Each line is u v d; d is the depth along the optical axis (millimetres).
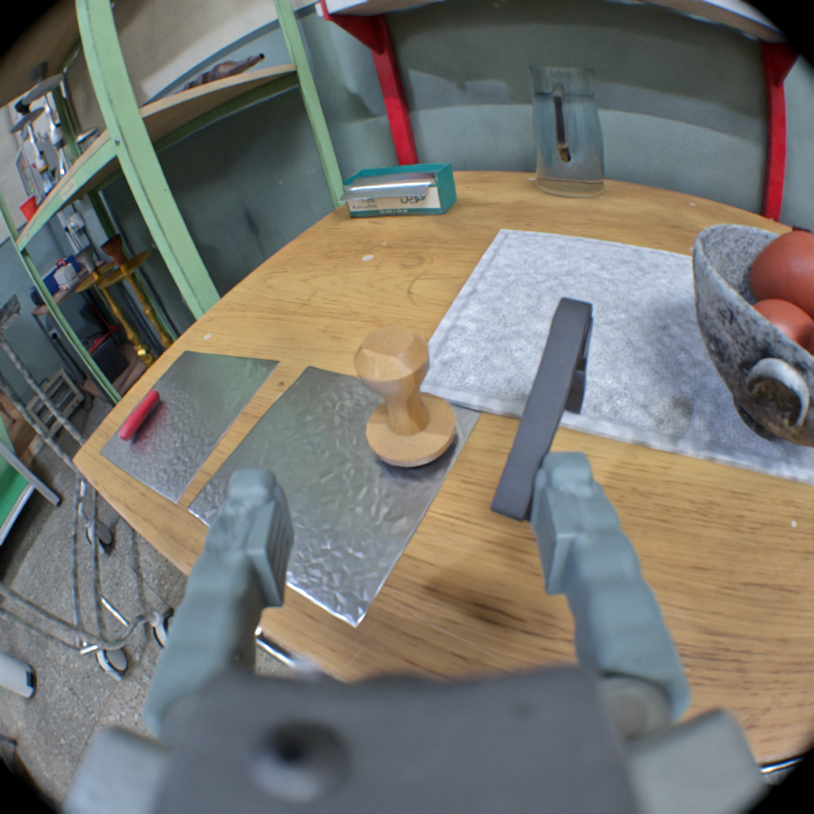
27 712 611
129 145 327
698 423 188
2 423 1726
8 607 982
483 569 171
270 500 118
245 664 68
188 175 888
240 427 270
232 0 429
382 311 332
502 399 233
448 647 149
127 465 268
